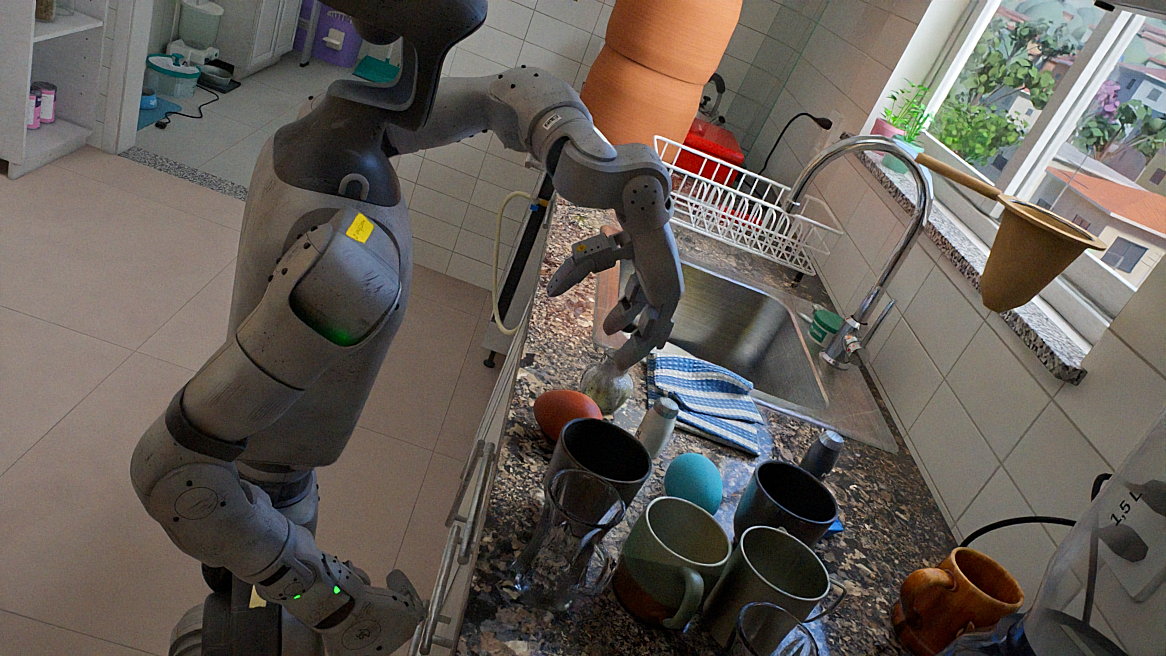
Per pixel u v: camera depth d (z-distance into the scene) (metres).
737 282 1.535
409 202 3.000
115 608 1.522
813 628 0.794
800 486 0.857
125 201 2.731
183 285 2.452
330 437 0.759
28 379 1.917
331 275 0.583
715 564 0.688
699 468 0.850
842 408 1.233
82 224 2.528
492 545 0.731
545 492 0.766
